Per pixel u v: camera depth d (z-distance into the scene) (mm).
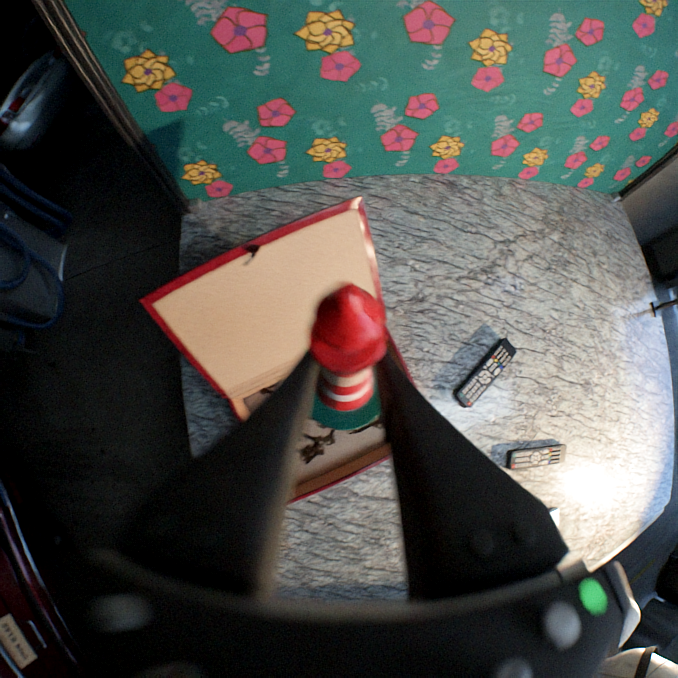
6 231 887
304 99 445
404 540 56
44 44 1532
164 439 1342
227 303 402
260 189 702
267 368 509
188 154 516
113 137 1735
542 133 528
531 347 643
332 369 110
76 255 1523
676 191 772
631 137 443
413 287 661
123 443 1325
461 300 659
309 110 475
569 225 717
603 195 759
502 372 630
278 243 375
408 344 638
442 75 398
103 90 265
